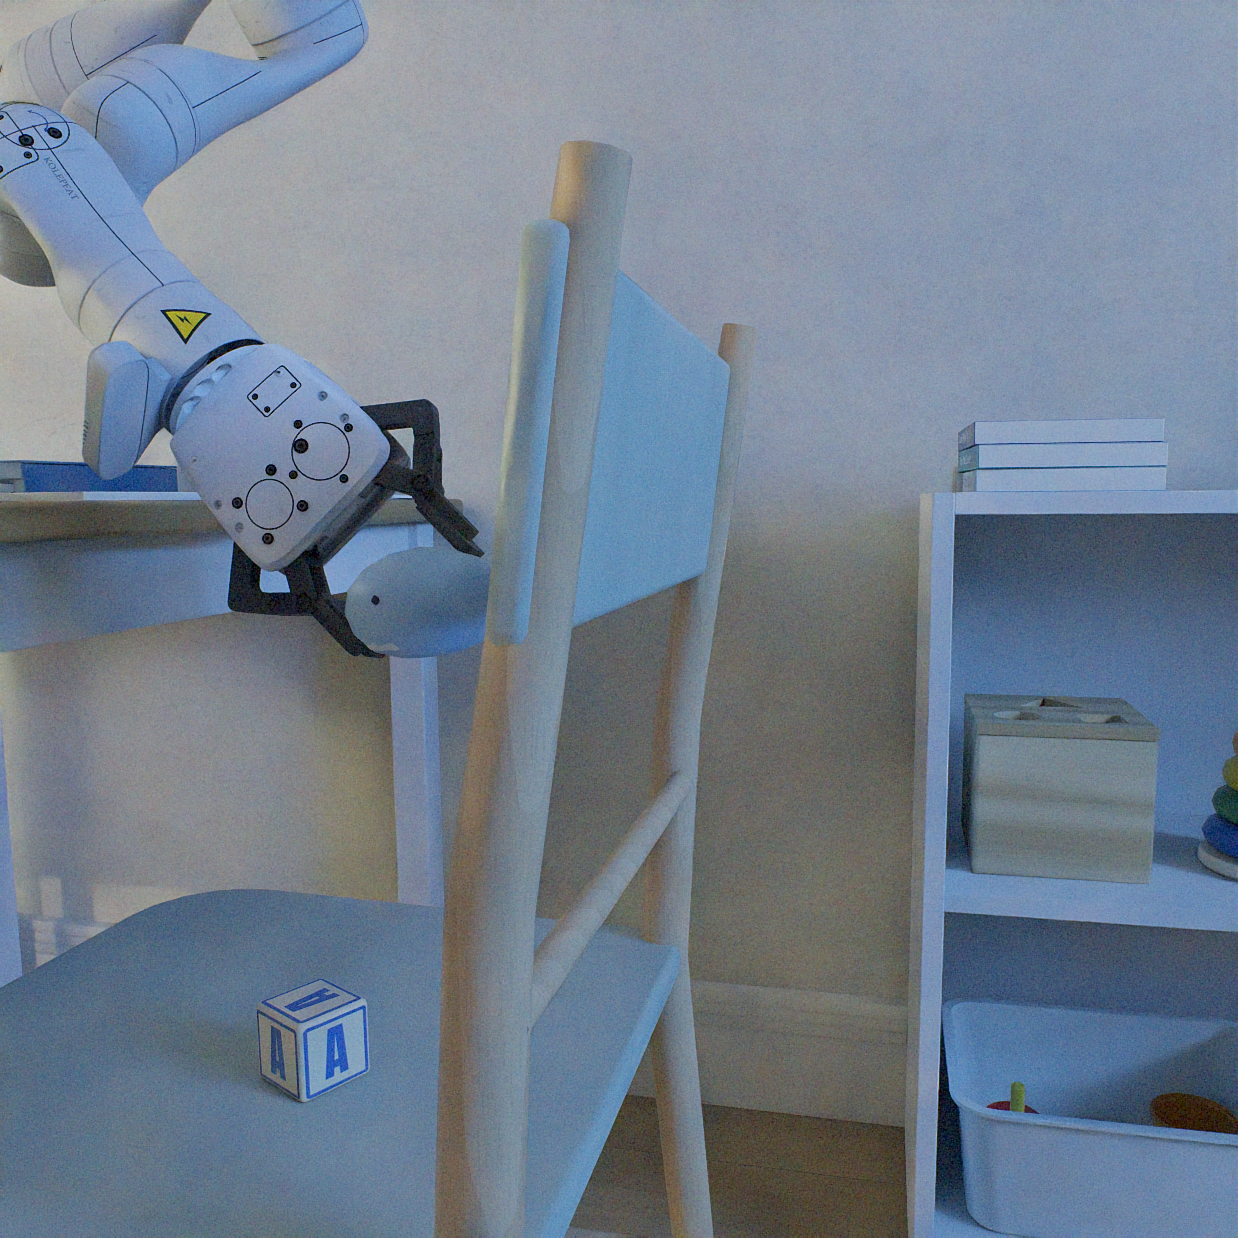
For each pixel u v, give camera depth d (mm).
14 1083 527
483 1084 350
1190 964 1150
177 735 1452
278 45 807
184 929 721
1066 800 936
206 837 1459
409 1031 579
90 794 1496
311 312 1337
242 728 1427
